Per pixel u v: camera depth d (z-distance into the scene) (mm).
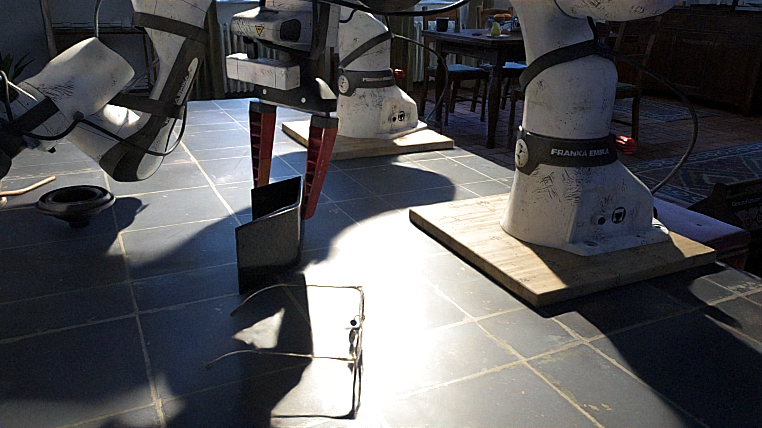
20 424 480
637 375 558
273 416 494
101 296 673
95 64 852
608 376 556
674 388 542
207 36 929
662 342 611
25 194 976
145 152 910
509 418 499
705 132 5054
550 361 576
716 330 636
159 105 904
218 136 1363
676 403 522
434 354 582
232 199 977
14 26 4817
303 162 1185
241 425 484
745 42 5598
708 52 5922
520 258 749
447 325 631
